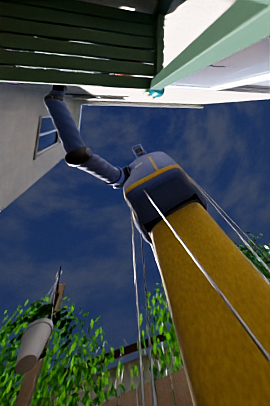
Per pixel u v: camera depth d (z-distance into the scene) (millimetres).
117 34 419
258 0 81
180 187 694
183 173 734
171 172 711
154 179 693
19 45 355
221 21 127
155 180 688
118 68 405
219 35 129
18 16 363
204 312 341
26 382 711
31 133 2545
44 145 3205
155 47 420
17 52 352
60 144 3881
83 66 384
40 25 373
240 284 366
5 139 1962
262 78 1342
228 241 478
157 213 648
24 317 801
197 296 371
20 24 362
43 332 754
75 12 404
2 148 1920
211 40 140
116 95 3154
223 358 278
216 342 298
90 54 393
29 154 2525
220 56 163
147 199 650
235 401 239
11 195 2144
